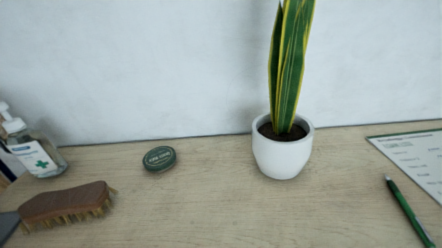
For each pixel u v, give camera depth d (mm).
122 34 416
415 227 294
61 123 549
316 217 328
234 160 461
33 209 342
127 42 425
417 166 388
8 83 484
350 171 399
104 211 382
